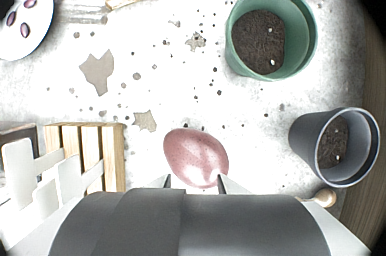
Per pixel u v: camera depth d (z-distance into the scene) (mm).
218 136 229
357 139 184
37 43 188
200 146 177
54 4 198
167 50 210
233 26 170
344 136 189
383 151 187
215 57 212
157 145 231
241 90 219
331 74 216
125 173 237
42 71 212
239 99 221
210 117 225
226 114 224
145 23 205
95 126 192
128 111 223
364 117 165
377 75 193
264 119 226
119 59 212
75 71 213
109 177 202
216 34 208
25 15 193
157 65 213
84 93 218
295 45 167
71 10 200
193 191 242
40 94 217
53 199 148
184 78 216
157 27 206
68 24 203
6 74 212
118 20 203
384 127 186
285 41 181
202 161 173
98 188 204
